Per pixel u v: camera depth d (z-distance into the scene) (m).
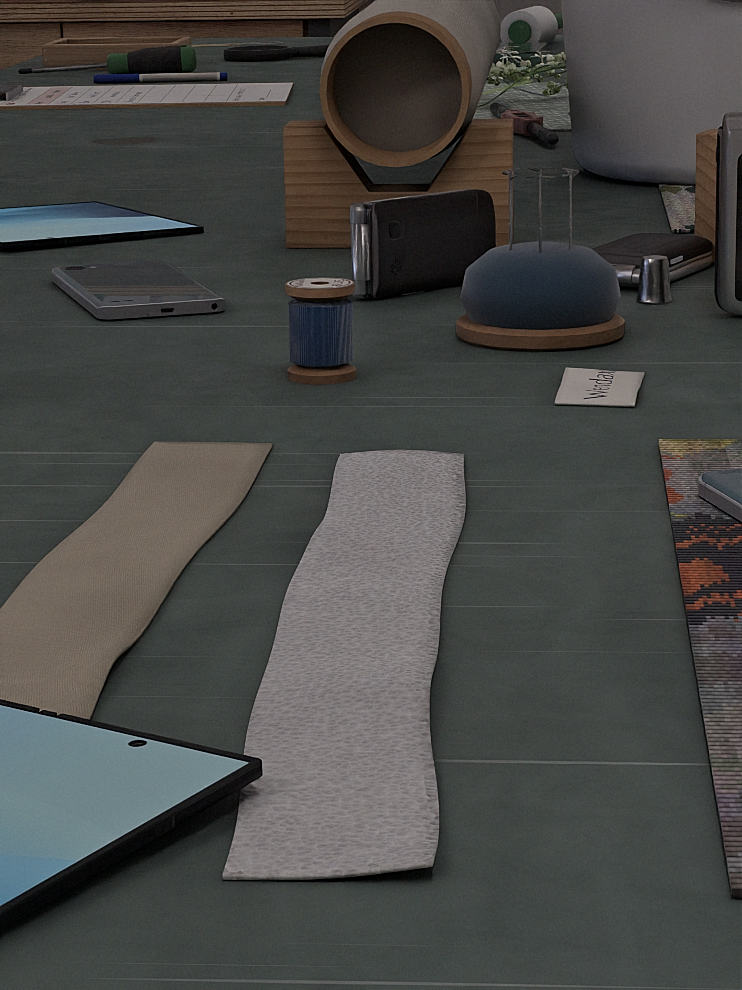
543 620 0.767
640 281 1.311
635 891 0.565
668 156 1.748
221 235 1.576
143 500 0.911
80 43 2.983
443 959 0.531
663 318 1.266
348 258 1.476
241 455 0.981
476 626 0.762
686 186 1.753
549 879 0.572
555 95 2.453
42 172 1.919
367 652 0.733
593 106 1.785
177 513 0.894
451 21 1.508
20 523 0.891
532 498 0.914
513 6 5.060
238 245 1.534
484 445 0.998
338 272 1.426
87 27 4.436
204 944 0.541
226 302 1.334
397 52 1.506
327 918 0.553
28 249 1.532
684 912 0.553
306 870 0.575
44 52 2.878
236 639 0.753
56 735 0.644
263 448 0.992
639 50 1.735
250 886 0.571
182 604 0.790
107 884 0.573
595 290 1.189
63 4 4.390
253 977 0.524
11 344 1.227
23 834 0.584
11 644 0.746
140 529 0.874
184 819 0.596
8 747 0.637
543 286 1.180
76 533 0.870
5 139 2.158
